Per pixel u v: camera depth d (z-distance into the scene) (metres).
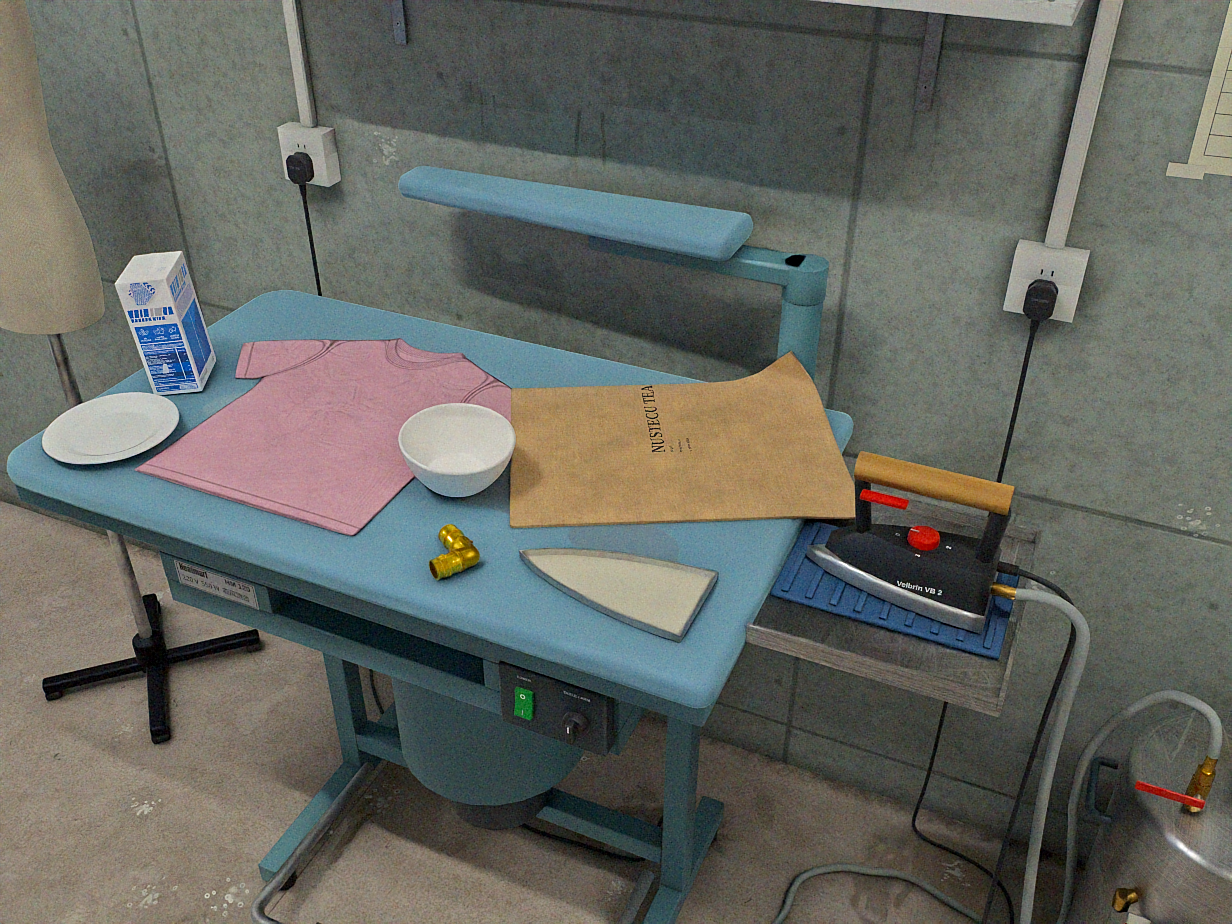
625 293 1.769
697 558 1.305
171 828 2.038
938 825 2.046
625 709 1.301
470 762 1.658
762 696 2.098
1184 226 1.385
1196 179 1.353
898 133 1.470
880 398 1.679
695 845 1.927
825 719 2.062
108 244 2.201
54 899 1.919
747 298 1.685
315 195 1.924
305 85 1.799
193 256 2.121
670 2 1.505
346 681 1.942
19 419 2.634
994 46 1.370
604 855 1.993
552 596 1.251
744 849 2.004
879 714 2.001
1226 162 1.330
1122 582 1.670
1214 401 1.479
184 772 2.143
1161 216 1.390
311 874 1.960
